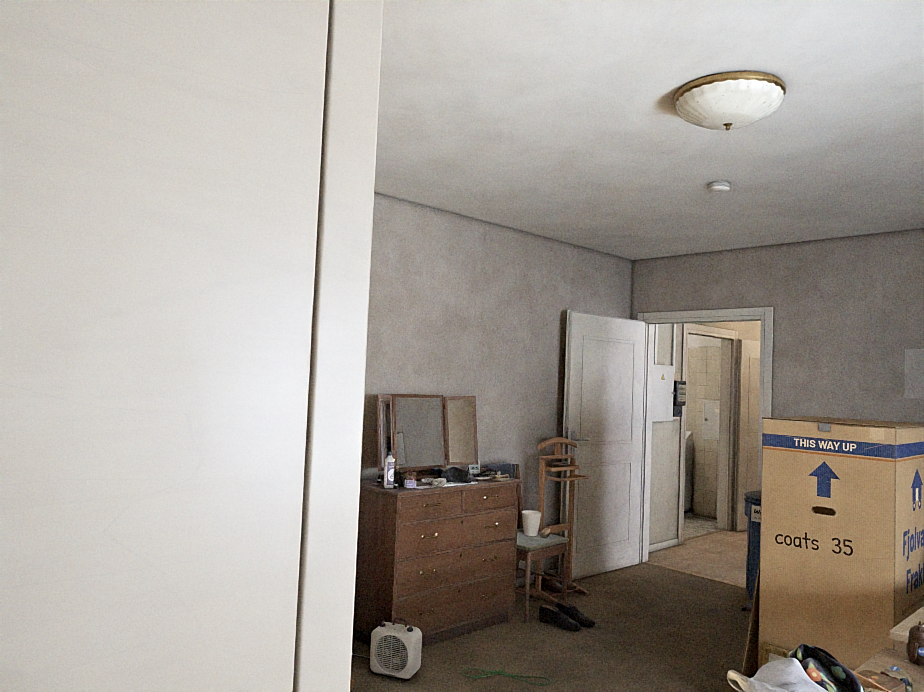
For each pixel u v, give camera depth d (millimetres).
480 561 4004
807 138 2924
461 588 3899
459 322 4547
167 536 166
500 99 2652
